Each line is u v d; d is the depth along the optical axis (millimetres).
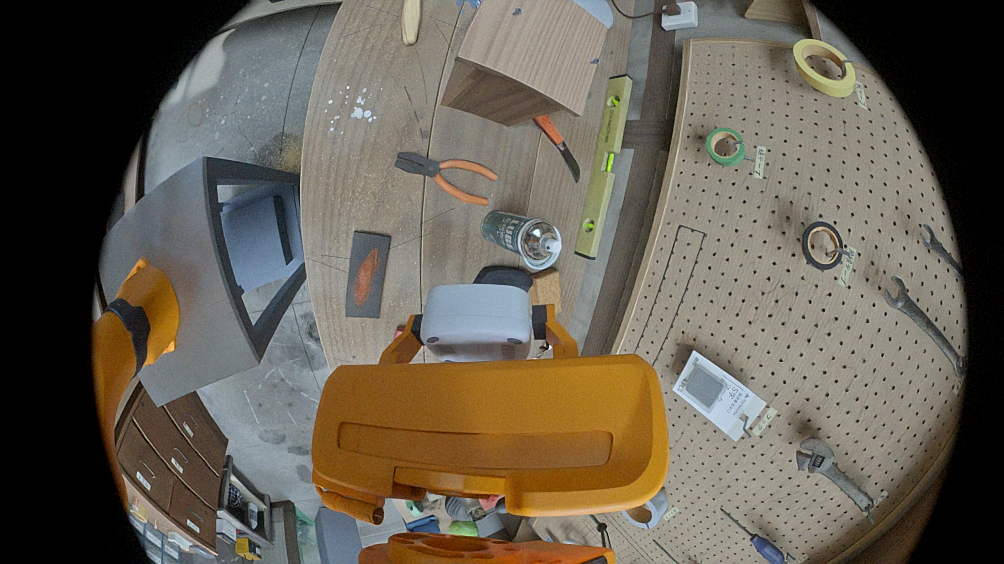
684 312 392
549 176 425
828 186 135
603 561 96
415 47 176
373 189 281
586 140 417
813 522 169
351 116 200
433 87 234
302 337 933
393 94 212
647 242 421
